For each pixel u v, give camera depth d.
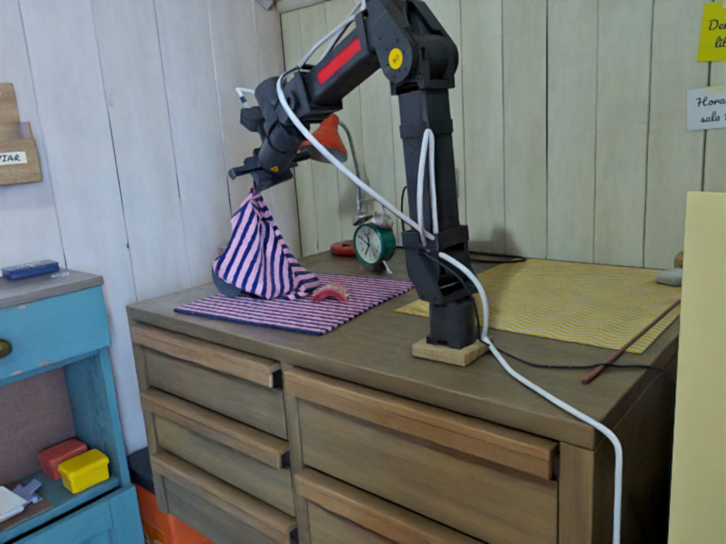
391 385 0.763
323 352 0.854
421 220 0.717
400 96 0.767
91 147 1.384
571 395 0.669
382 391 0.784
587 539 0.628
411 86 0.765
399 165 1.603
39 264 1.240
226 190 1.680
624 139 1.225
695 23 1.104
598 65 1.227
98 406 1.275
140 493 1.426
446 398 0.710
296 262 1.165
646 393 0.733
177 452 1.179
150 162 1.498
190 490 1.133
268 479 0.994
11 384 1.275
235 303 1.124
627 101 1.206
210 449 1.095
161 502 1.263
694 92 1.126
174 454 1.189
